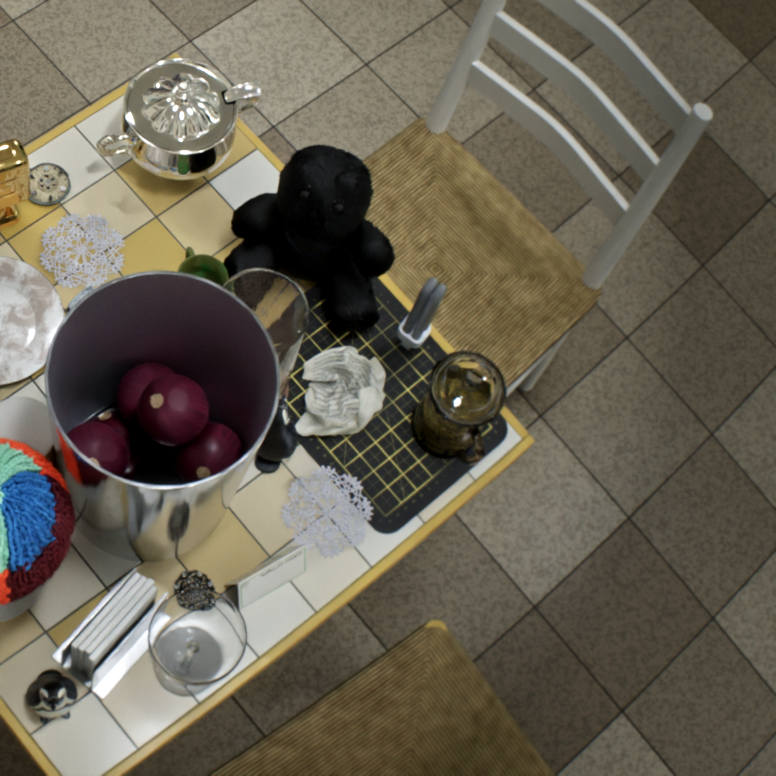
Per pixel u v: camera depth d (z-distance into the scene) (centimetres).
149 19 289.0
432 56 284.2
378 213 216.1
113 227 182.2
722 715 219.7
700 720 219.6
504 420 168.6
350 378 170.5
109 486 138.5
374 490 165.0
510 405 248.7
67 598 160.2
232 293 144.2
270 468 166.3
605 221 265.9
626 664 225.4
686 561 233.5
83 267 179.5
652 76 180.4
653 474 241.5
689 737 218.3
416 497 164.4
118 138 178.3
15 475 142.5
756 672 222.8
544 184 269.9
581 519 238.2
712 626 227.5
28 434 158.3
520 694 224.1
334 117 277.5
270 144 274.8
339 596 159.5
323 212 161.4
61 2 291.3
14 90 281.4
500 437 167.6
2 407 159.9
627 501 239.3
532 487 241.3
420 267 212.4
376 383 170.9
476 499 240.7
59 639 158.0
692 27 288.1
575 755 218.5
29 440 157.9
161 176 179.0
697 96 279.6
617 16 289.2
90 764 151.2
